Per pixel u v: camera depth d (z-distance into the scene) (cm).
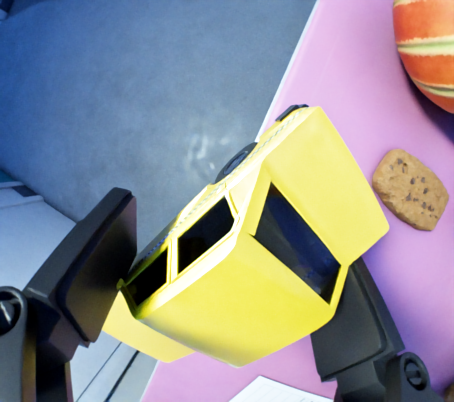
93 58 86.9
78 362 40.8
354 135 13.4
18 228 72.2
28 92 94.9
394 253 14.3
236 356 5.2
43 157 99.8
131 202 5.8
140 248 99.6
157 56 83.5
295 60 13.2
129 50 84.3
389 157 12.4
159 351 8.4
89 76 88.8
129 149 92.2
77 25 84.5
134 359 50.2
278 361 17.2
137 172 93.5
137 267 6.2
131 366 47.6
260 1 73.4
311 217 5.1
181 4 77.5
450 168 12.5
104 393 36.0
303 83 13.3
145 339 7.9
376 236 5.6
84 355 43.6
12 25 88.8
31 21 86.9
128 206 5.6
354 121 13.2
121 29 82.7
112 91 88.7
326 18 12.1
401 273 14.4
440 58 6.8
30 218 83.1
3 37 91.3
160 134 89.3
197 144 88.1
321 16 12.1
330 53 12.6
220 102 84.0
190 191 91.8
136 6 79.7
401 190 12.3
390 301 14.9
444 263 13.7
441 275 13.9
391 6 10.9
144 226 97.4
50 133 96.8
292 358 17.0
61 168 99.0
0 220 68.8
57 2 82.9
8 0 81.1
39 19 86.1
